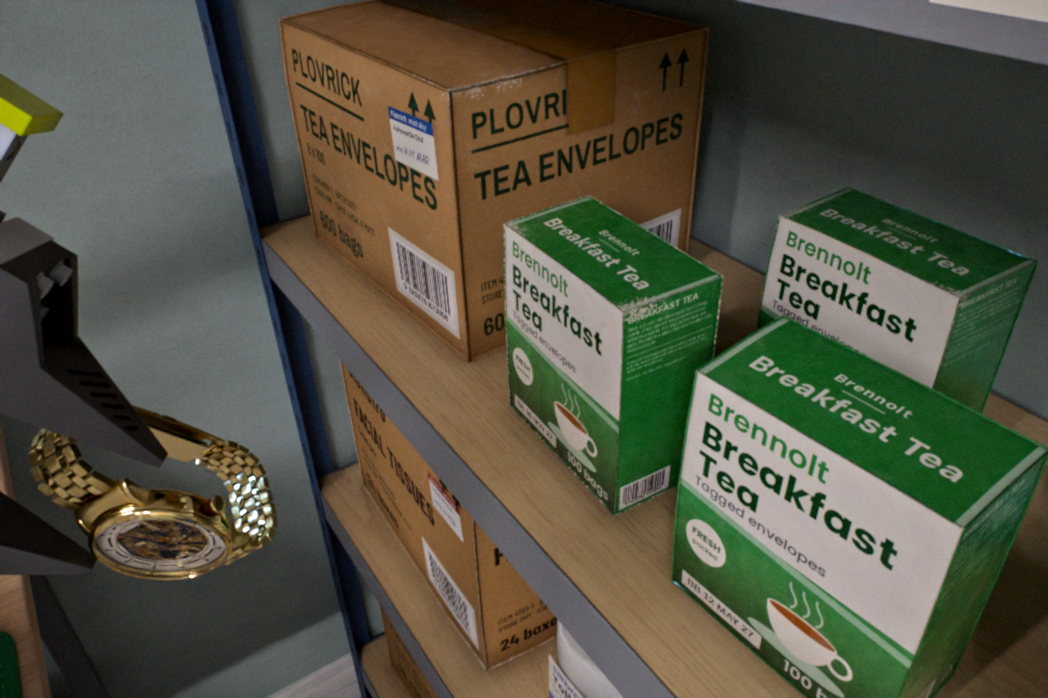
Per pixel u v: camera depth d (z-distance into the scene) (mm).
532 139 636
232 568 1180
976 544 340
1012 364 648
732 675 445
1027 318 626
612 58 645
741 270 826
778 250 573
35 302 208
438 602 976
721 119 825
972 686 436
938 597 336
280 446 1128
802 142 750
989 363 523
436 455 636
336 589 1285
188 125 867
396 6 808
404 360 706
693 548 467
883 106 669
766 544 413
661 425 524
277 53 884
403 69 614
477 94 592
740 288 796
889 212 555
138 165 857
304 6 877
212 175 905
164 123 852
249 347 1030
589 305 489
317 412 1110
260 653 1292
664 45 677
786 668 438
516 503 558
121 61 804
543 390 584
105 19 780
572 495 563
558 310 526
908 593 349
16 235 222
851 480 353
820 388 391
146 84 826
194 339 983
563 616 524
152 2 796
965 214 640
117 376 950
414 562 1028
